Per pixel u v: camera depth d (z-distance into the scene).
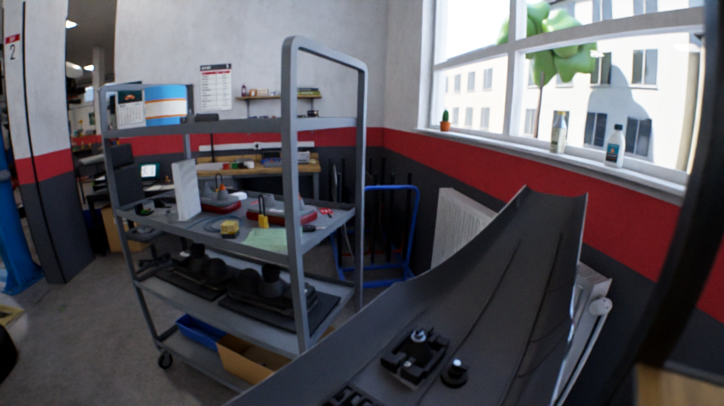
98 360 1.376
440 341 0.683
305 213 1.152
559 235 0.707
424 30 2.274
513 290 0.752
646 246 0.708
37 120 1.647
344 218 1.205
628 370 0.212
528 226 0.778
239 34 2.898
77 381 1.169
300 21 3.017
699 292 0.163
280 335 1.100
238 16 2.822
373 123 3.619
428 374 0.607
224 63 2.961
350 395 0.517
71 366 1.251
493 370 0.612
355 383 0.586
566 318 0.539
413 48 2.504
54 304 1.739
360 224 1.316
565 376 0.937
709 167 0.146
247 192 1.509
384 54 3.368
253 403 0.440
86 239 2.455
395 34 2.972
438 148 2.174
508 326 0.706
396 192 3.255
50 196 1.895
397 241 3.295
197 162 3.225
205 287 1.329
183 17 2.649
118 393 1.204
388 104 3.389
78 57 6.232
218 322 1.128
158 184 2.884
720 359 0.436
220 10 2.742
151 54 2.683
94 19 4.107
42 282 1.971
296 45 0.670
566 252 0.673
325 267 2.900
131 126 2.879
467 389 0.580
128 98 2.759
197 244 1.380
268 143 3.354
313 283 1.486
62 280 2.022
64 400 1.016
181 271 1.380
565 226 0.706
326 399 0.512
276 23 2.960
